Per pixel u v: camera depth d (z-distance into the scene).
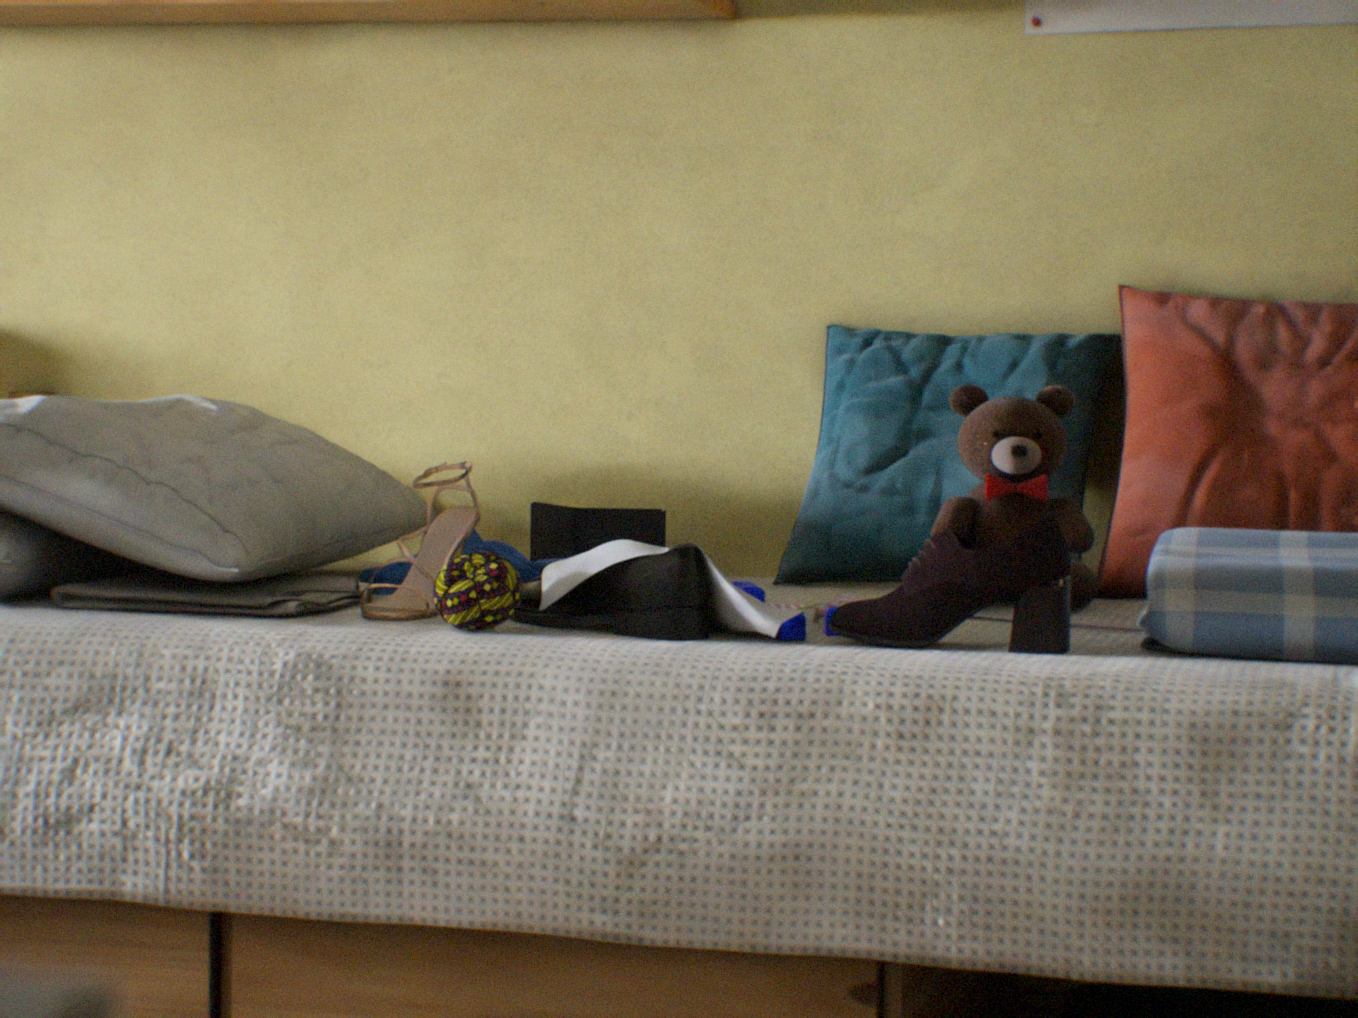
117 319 3.807
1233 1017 2.933
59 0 3.539
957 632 2.896
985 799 2.549
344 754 2.714
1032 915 2.525
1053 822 2.527
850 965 2.612
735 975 2.642
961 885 2.539
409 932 2.727
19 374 3.851
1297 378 3.263
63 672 2.810
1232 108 3.400
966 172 3.490
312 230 3.725
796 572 3.352
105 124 3.794
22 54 3.820
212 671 2.771
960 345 3.448
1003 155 3.476
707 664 2.659
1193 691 2.538
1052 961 2.523
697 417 3.601
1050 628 2.713
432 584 3.016
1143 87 3.426
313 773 2.715
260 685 2.753
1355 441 3.214
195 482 2.963
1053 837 2.523
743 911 2.596
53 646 2.821
